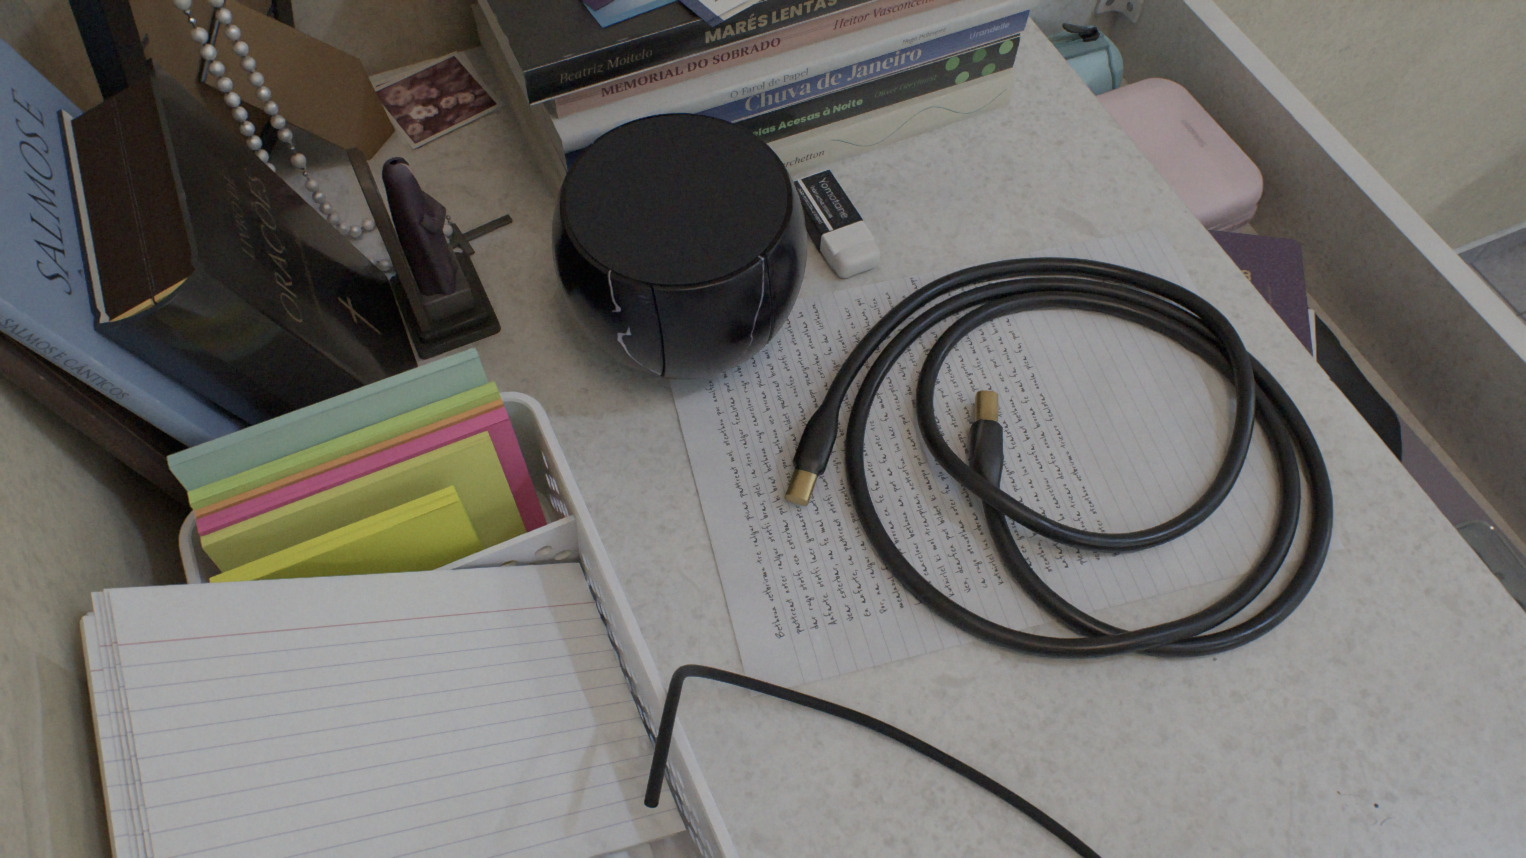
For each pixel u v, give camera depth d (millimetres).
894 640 416
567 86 438
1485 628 423
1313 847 381
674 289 399
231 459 352
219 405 376
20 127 338
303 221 422
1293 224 621
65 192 345
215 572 375
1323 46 931
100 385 322
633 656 356
